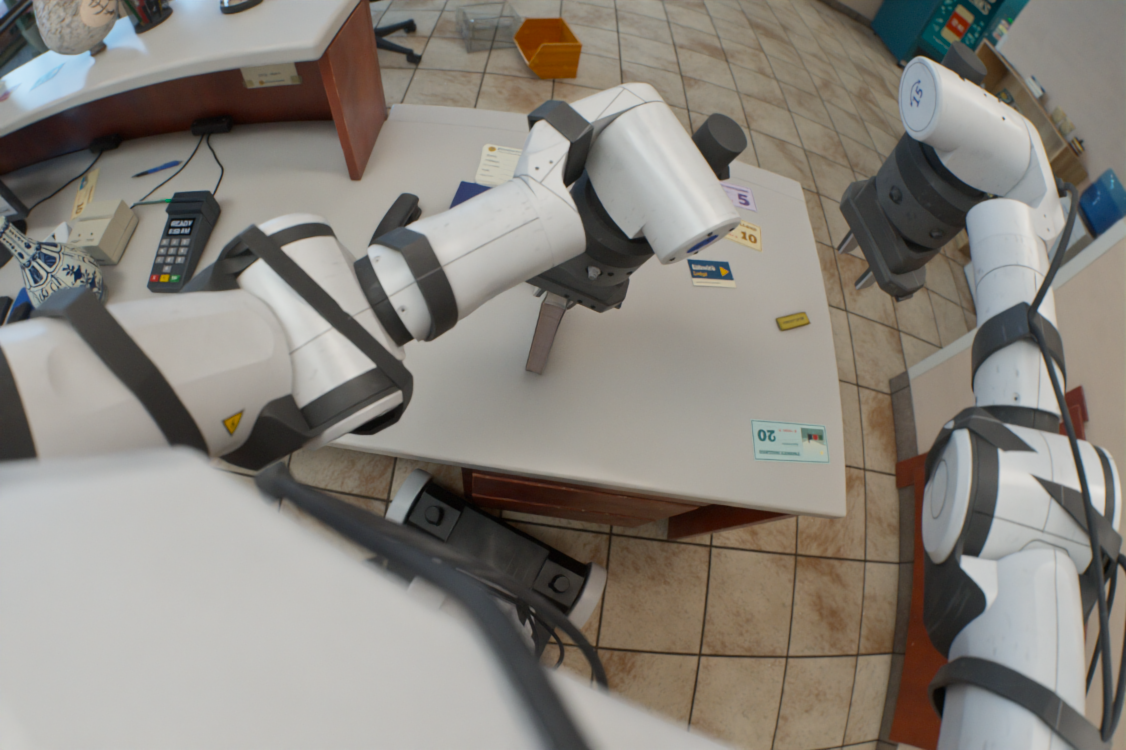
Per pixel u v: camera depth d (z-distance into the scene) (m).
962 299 1.674
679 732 0.066
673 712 1.255
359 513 0.164
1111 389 0.435
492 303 0.726
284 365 0.243
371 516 0.165
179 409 0.181
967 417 0.162
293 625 0.058
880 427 1.484
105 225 0.694
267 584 0.062
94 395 0.146
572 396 0.689
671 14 2.159
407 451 0.668
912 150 0.220
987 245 0.164
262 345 0.231
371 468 1.436
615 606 1.338
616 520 1.182
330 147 0.817
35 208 0.817
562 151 0.267
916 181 0.230
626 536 1.391
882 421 1.491
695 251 0.312
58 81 0.522
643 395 0.691
